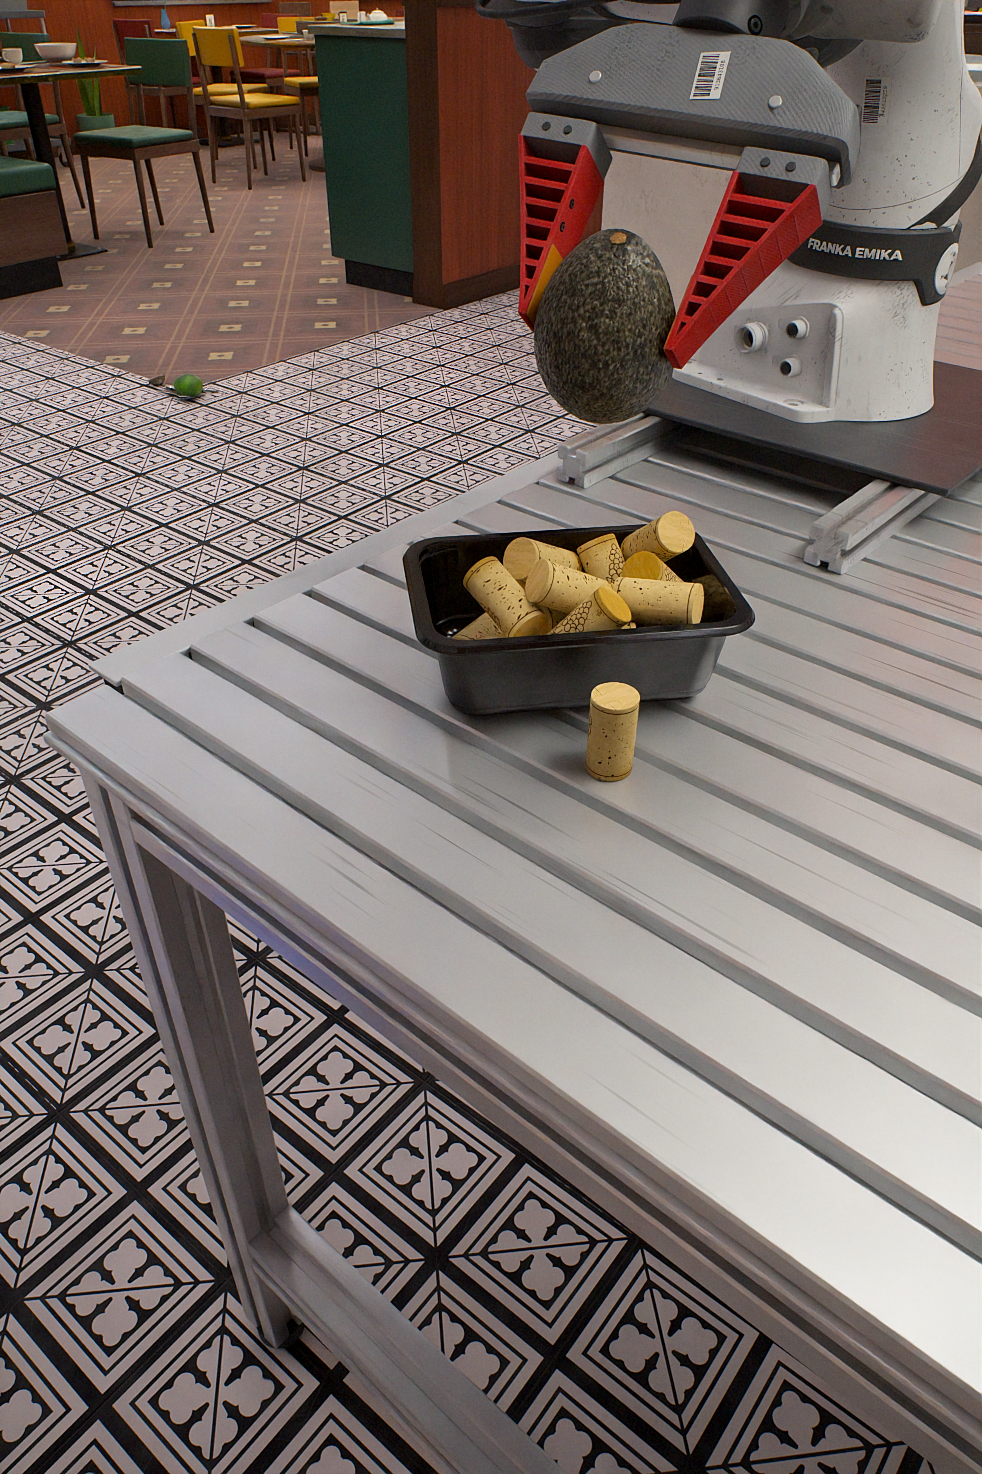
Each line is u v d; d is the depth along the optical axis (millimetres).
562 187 495
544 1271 1052
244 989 1344
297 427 2998
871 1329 313
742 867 469
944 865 470
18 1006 1320
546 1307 1024
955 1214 338
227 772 524
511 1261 1060
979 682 592
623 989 413
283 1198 867
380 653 615
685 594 532
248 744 543
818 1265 324
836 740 547
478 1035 396
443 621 621
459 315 3981
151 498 2593
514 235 4210
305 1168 1143
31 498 2593
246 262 4708
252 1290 918
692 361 935
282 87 8487
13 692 1895
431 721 574
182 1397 957
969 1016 402
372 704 573
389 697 591
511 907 449
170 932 631
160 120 7959
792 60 451
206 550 2360
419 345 3659
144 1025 1297
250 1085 762
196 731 557
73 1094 1217
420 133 3733
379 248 4170
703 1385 966
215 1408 949
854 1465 913
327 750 539
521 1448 731
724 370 897
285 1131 1179
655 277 464
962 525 763
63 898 1475
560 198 504
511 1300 1029
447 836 485
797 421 831
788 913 458
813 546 704
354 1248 1071
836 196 773
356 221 4180
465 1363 982
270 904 466
